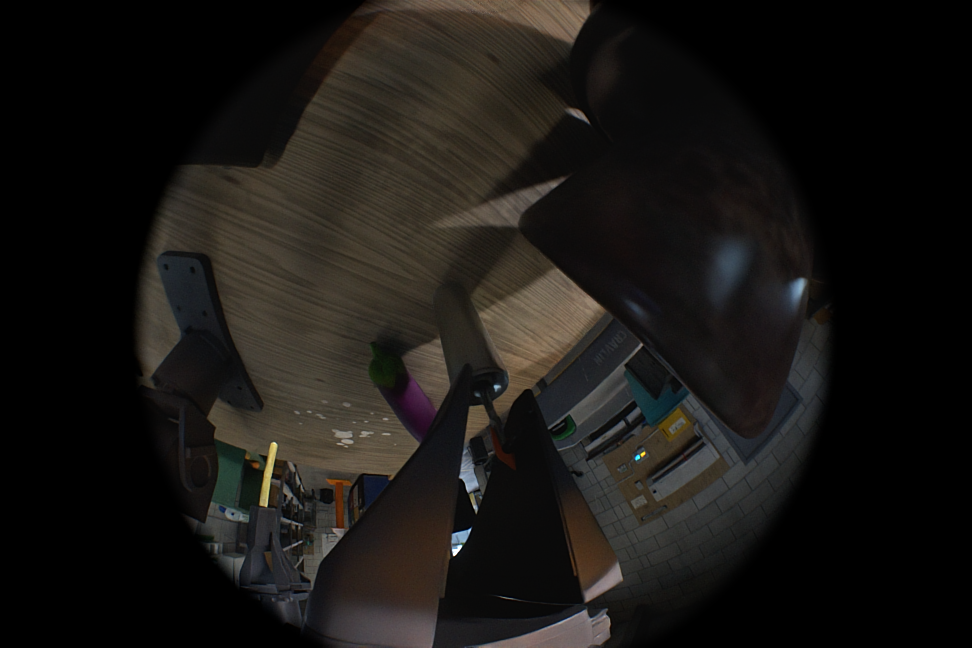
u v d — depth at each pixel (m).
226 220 0.051
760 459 0.553
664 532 0.999
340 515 2.026
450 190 0.105
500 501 0.061
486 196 0.113
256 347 0.111
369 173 0.082
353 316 0.135
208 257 0.053
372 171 0.082
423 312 0.155
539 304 0.188
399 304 0.144
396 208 0.101
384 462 0.330
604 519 1.593
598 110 0.066
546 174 0.112
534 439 0.064
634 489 1.498
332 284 0.115
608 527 1.499
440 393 0.229
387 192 0.093
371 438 0.255
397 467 0.365
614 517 1.521
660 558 0.839
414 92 0.058
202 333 0.065
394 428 0.252
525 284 0.169
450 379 0.090
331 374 0.161
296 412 0.175
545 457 0.055
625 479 1.625
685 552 0.682
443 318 0.116
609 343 0.293
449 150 0.088
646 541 1.082
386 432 0.254
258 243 0.073
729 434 0.954
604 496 1.752
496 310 0.177
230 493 0.346
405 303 0.145
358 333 0.146
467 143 0.088
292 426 0.188
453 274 0.143
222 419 0.130
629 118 0.064
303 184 0.069
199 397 0.052
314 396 0.170
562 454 2.446
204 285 0.055
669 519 1.045
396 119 0.067
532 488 0.052
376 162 0.080
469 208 0.116
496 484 0.068
